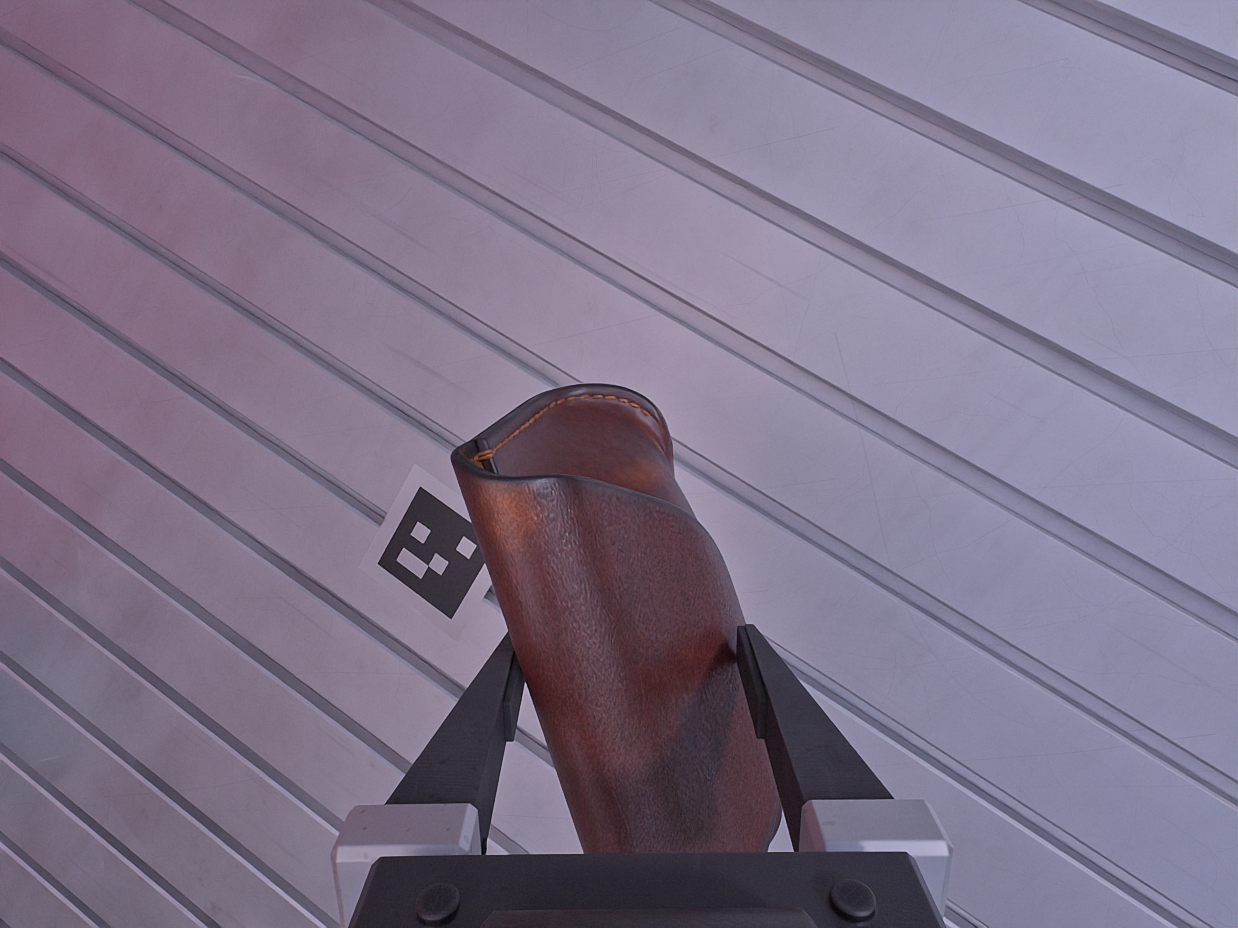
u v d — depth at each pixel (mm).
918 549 344
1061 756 338
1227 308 303
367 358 410
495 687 172
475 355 393
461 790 140
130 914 502
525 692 406
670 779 177
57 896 518
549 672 169
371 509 434
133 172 438
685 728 184
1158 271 308
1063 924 345
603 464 207
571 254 386
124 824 495
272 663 460
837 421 348
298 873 461
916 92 325
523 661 173
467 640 412
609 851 174
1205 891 328
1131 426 316
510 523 165
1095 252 313
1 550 498
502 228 381
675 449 382
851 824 128
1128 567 333
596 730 170
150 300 445
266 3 403
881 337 339
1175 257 307
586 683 169
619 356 372
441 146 386
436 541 411
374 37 389
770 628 367
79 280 457
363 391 419
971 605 341
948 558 341
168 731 477
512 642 175
